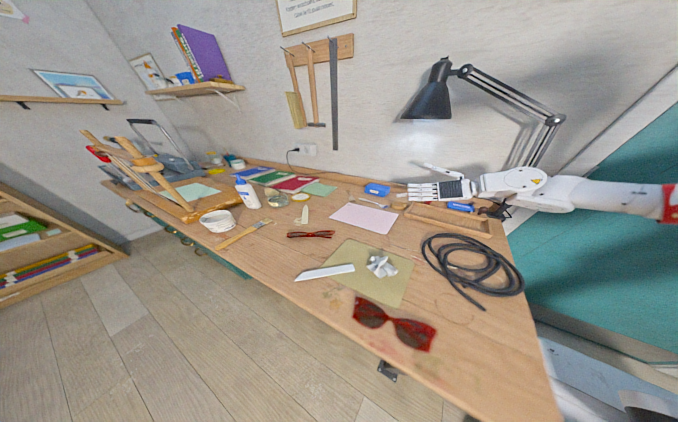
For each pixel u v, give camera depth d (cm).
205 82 73.6
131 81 120.7
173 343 85.7
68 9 94.2
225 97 87.9
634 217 48.8
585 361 55.5
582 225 55.9
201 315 97.7
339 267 39.3
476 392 22.1
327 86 65.0
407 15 44.0
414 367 24.2
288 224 55.7
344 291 34.6
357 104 64.1
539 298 83.6
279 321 94.9
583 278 67.1
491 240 48.7
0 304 99.9
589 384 50.8
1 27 83.5
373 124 66.2
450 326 28.9
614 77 36.0
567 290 73.7
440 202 69.8
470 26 40.4
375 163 77.2
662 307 60.6
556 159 48.4
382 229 52.4
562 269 68.7
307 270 39.3
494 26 38.9
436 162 64.3
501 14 37.5
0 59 86.1
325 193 76.1
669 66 32.6
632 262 56.1
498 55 41.3
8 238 101.6
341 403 68.0
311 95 65.1
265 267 40.0
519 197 39.5
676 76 32.3
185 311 99.7
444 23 42.0
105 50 107.9
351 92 62.4
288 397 69.4
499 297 33.5
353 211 62.1
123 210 144.0
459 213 59.3
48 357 80.7
